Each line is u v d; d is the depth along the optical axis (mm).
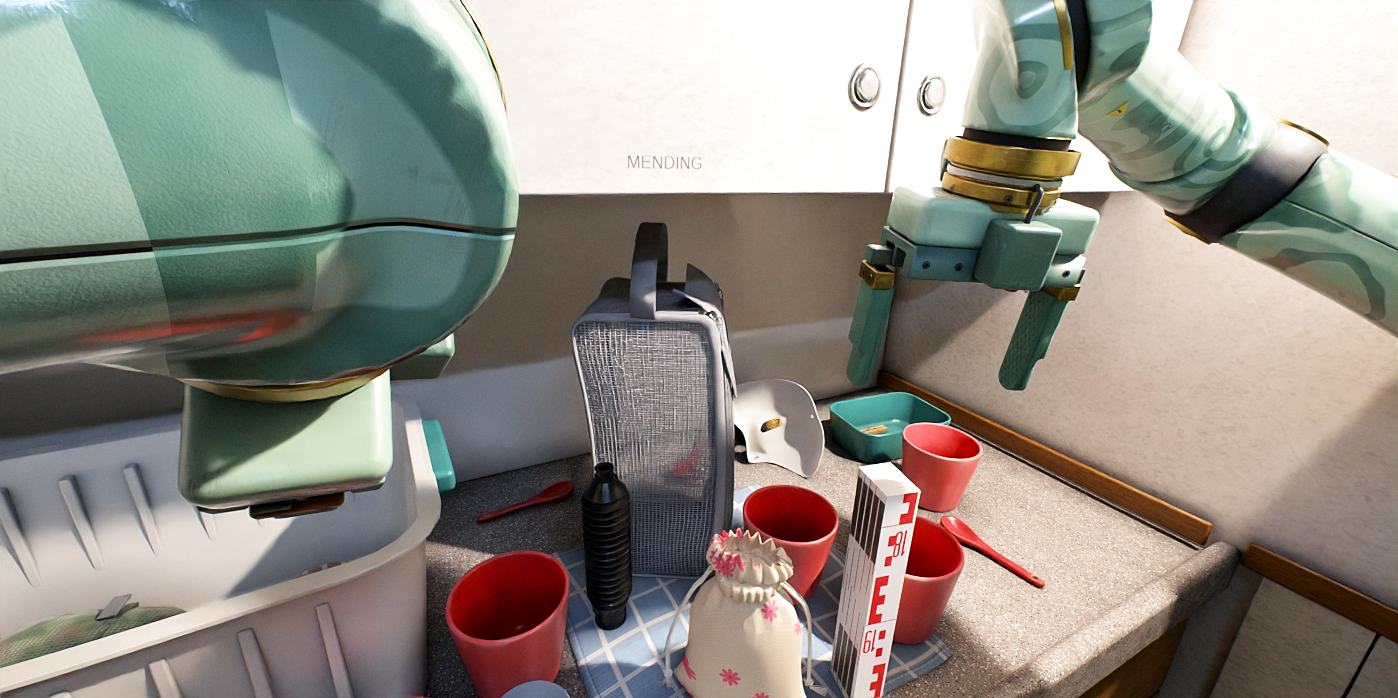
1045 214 308
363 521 639
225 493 143
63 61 55
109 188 60
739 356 983
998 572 662
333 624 379
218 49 63
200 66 62
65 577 519
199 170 64
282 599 344
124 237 62
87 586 528
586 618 577
